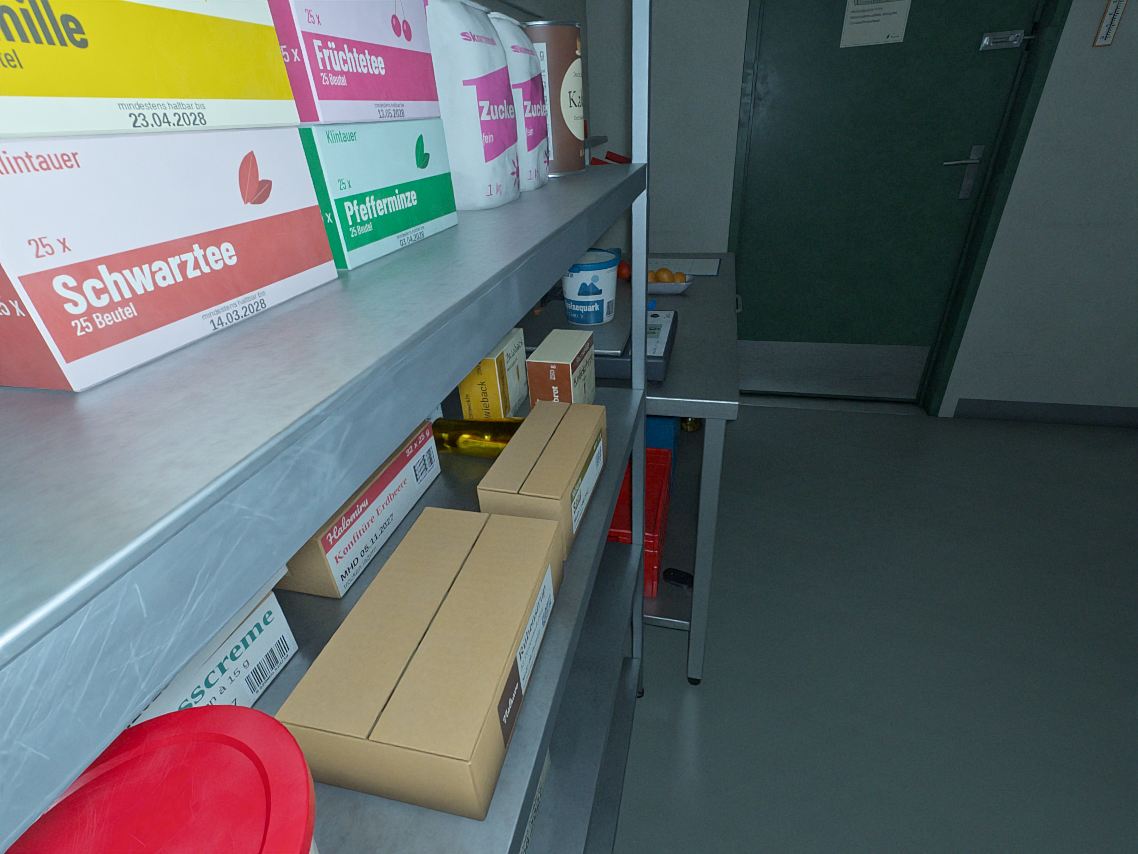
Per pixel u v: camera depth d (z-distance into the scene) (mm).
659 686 1446
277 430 149
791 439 2452
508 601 472
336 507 173
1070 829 1130
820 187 2315
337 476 173
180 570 123
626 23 2108
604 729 825
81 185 175
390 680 412
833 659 1487
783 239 2447
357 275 298
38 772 100
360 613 470
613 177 654
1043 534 1854
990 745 1276
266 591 489
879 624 1576
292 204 259
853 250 2401
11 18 156
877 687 1411
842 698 1391
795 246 2449
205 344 213
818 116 2198
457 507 716
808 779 1232
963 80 2042
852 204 2317
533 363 811
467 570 507
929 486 2108
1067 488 2054
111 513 120
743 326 2680
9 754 95
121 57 183
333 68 277
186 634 126
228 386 177
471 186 475
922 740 1293
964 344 2373
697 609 1302
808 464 2278
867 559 1797
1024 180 2050
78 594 102
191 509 123
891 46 2043
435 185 387
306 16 257
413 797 401
